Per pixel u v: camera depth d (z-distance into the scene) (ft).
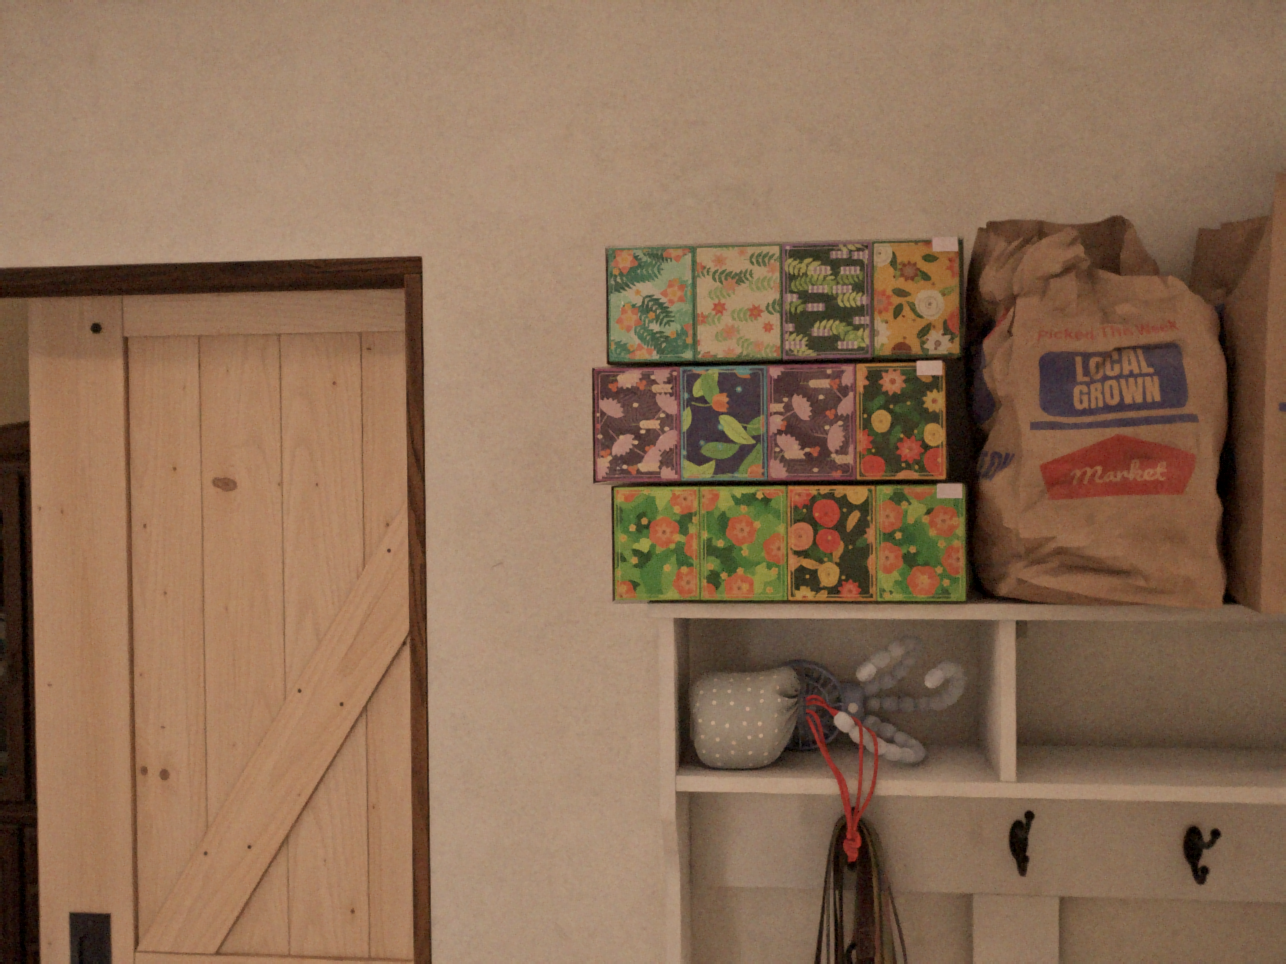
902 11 5.084
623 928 5.293
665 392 4.527
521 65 5.263
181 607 6.146
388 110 5.331
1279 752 4.891
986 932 5.037
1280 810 4.898
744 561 4.505
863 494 4.455
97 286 5.608
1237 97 4.946
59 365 6.148
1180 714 5.021
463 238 5.307
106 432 6.128
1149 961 5.055
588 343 5.256
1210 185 4.965
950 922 5.141
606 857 5.295
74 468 6.151
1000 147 5.052
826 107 5.126
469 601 5.338
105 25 5.464
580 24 5.231
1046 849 5.001
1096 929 5.076
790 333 4.467
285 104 5.381
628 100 5.216
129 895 6.167
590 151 5.238
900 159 5.097
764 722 4.615
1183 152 4.974
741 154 5.168
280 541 6.082
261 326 6.029
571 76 5.240
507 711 5.329
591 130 5.236
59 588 6.173
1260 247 4.198
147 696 6.176
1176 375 4.138
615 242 5.235
